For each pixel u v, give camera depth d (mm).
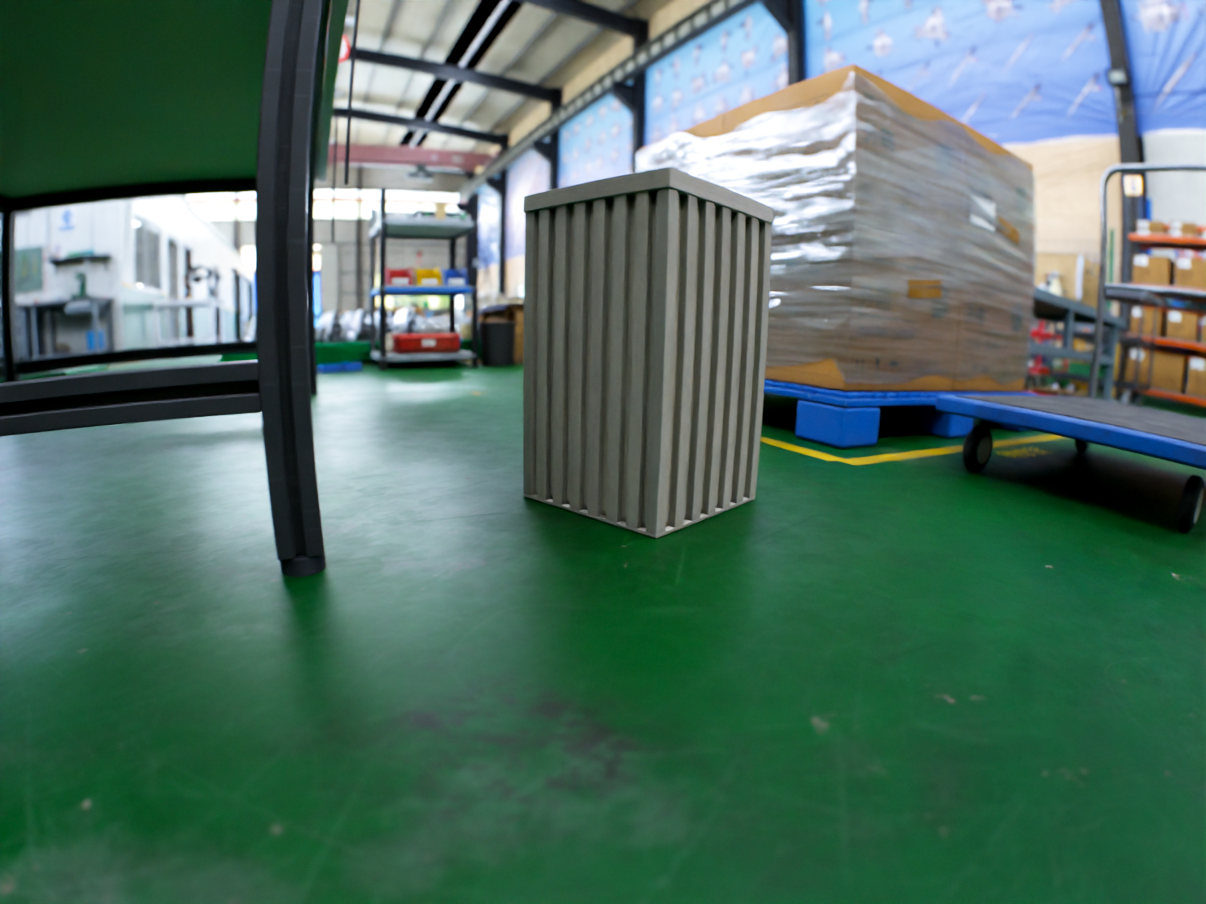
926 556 665
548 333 803
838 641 478
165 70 922
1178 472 1183
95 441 1268
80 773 264
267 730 341
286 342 535
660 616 528
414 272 3431
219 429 1432
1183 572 567
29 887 175
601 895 241
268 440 538
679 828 284
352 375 3060
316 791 295
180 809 260
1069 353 2631
